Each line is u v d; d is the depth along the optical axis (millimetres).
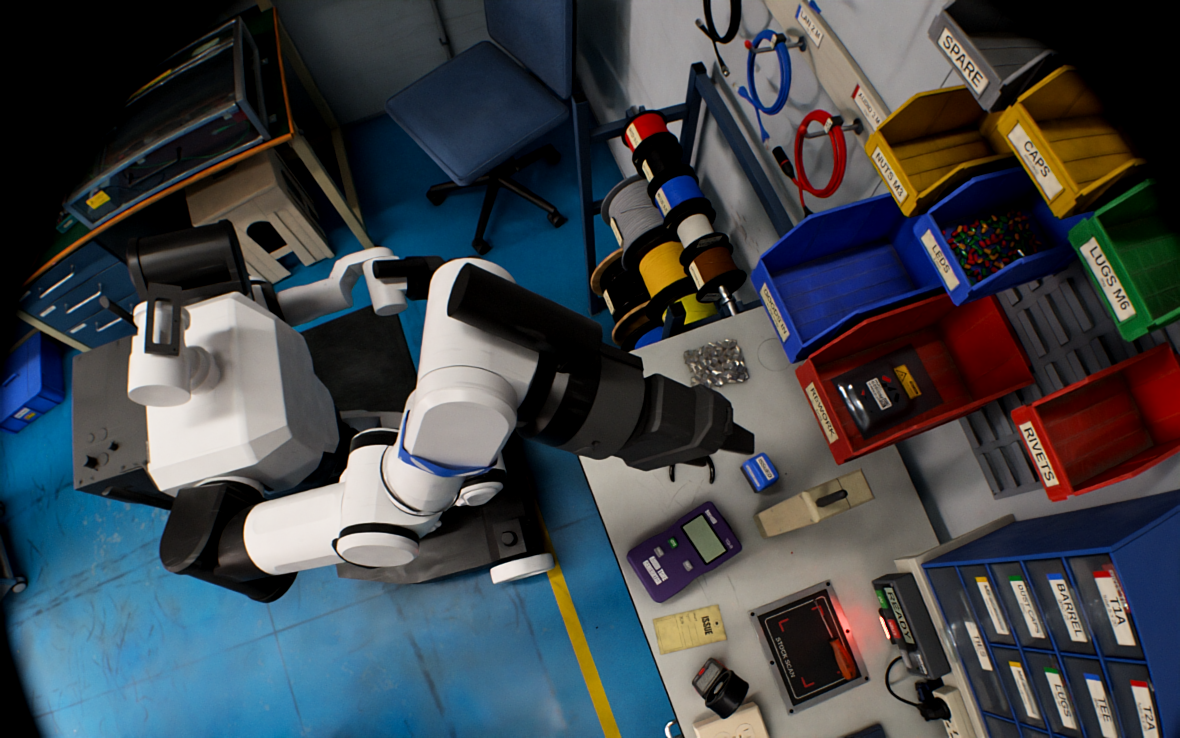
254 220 1682
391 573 1644
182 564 575
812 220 684
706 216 1100
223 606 1786
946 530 951
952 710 738
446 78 1636
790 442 968
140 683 1733
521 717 1731
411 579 1641
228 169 1734
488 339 343
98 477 617
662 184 1090
